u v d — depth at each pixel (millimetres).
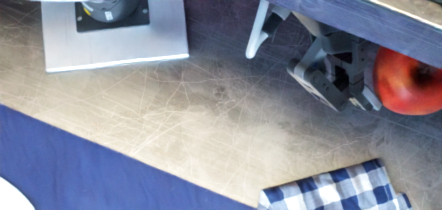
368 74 964
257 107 952
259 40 621
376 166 925
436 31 413
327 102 691
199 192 926
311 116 950
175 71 960
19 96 949
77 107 948
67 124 942
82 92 952
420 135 947
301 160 938
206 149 939
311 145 942
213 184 929
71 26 960
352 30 453
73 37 957
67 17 962
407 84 712
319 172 935
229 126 946
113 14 936
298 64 668
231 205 923
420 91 714
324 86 672
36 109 946
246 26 975
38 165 929
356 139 945
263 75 961
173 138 941
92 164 931
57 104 948
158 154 936
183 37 959
